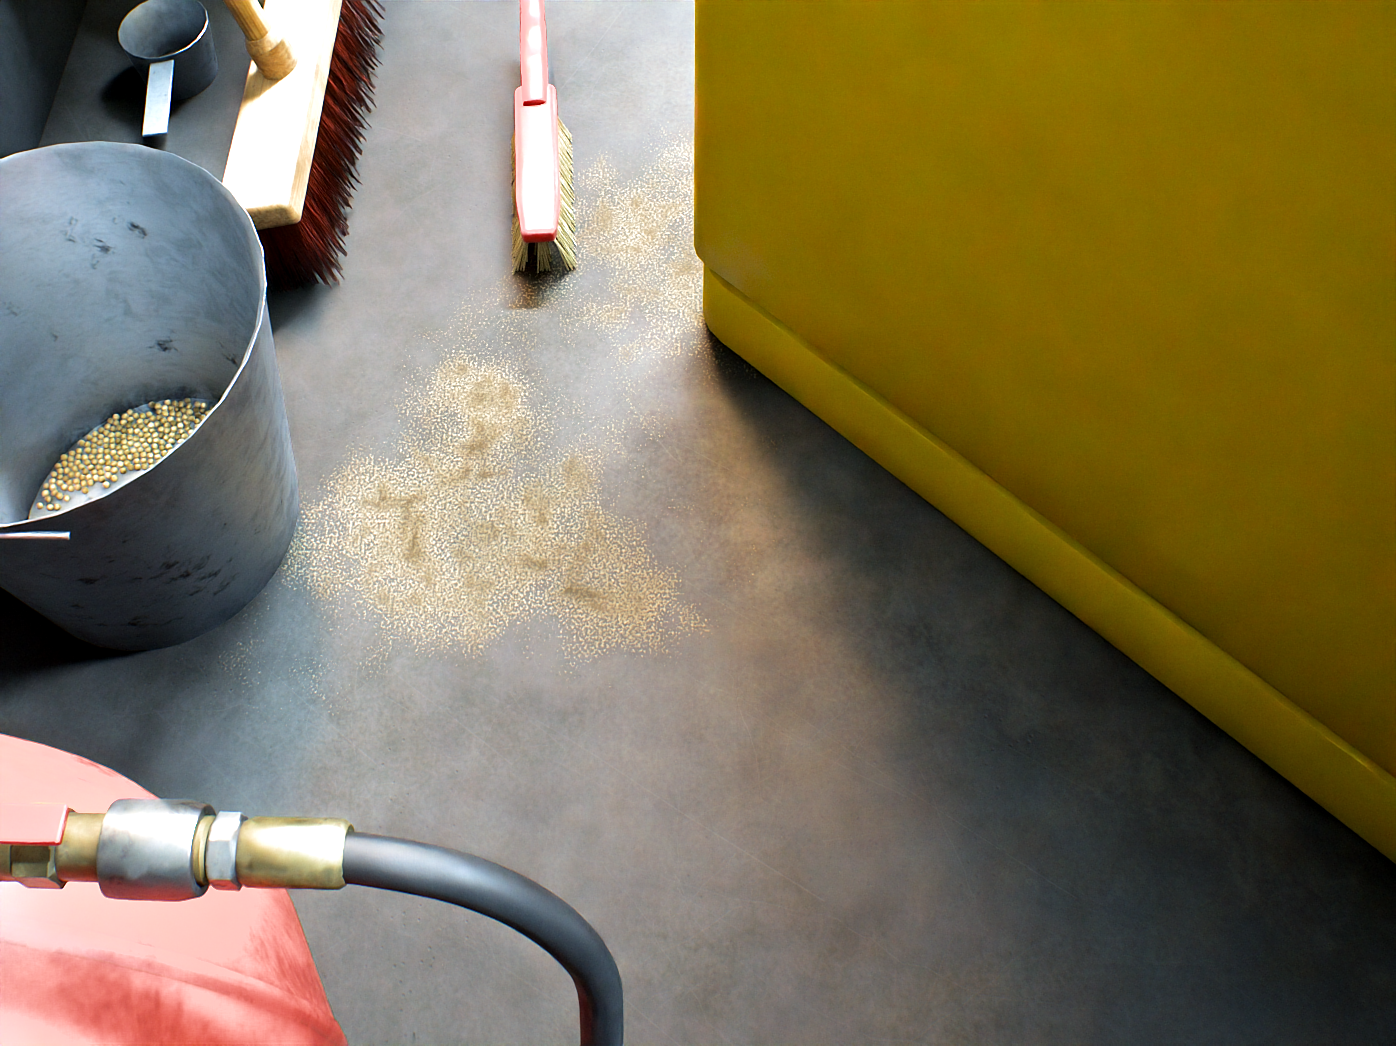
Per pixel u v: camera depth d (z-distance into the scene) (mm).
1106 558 890
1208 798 893
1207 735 916
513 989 871
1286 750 865
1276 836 876
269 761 971
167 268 1043
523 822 929
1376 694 773
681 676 975
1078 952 850
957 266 832
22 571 876
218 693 1003
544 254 1176
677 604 1006
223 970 511
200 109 1347
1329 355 660
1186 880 867
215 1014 503
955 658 962
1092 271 748
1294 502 734
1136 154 677
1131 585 895
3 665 1033
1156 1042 819
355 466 1100
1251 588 800
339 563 1053
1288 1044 812
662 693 970
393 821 938
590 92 1306
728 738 947
